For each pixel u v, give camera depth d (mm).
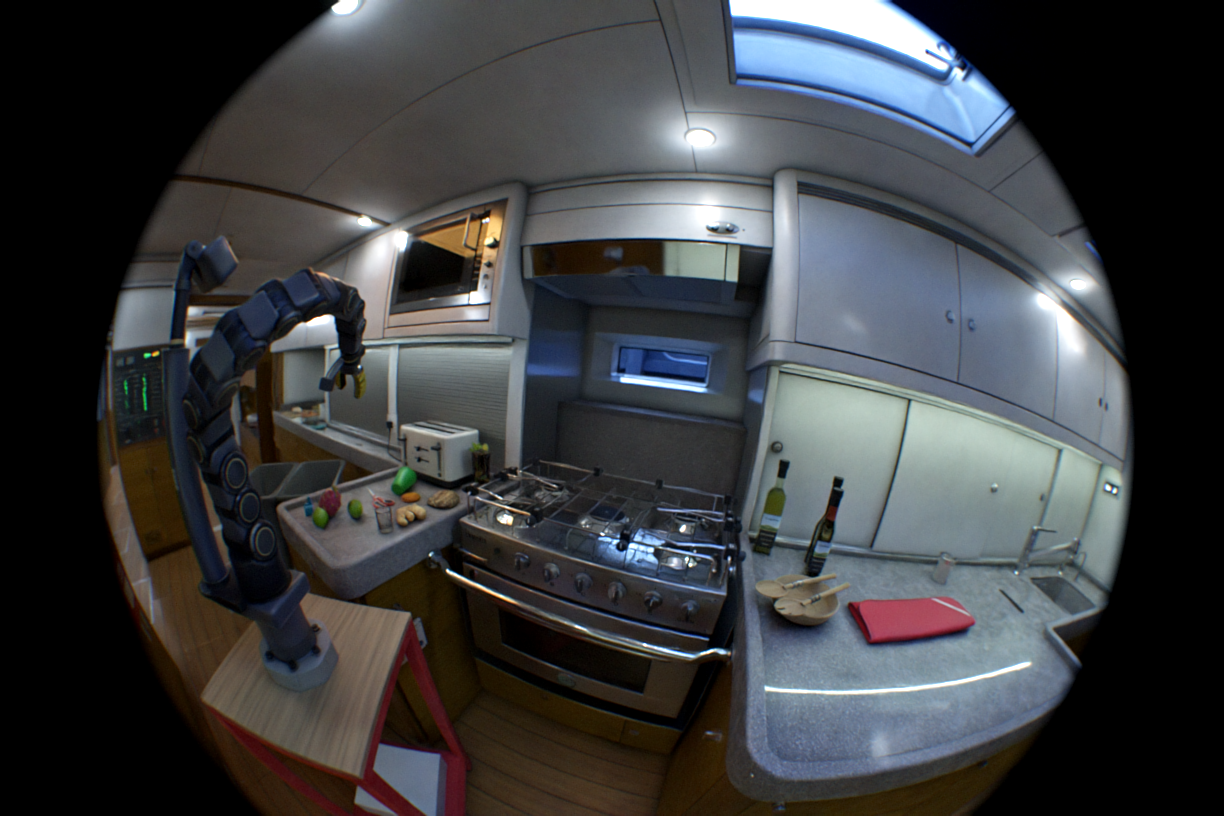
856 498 886
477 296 960
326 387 429
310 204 672
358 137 434
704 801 342
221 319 149
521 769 771
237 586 237
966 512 716
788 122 426
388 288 1099
